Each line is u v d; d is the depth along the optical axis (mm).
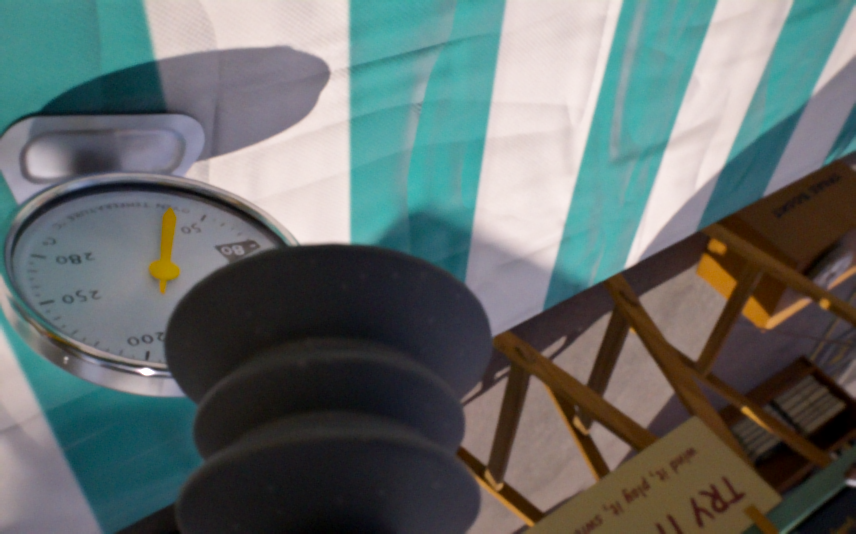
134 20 165
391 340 57
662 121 311
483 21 222
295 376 53
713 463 1471
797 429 3934
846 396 3990
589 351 2482
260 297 56
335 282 56
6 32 153
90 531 271
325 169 224
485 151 260
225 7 175
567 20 242
